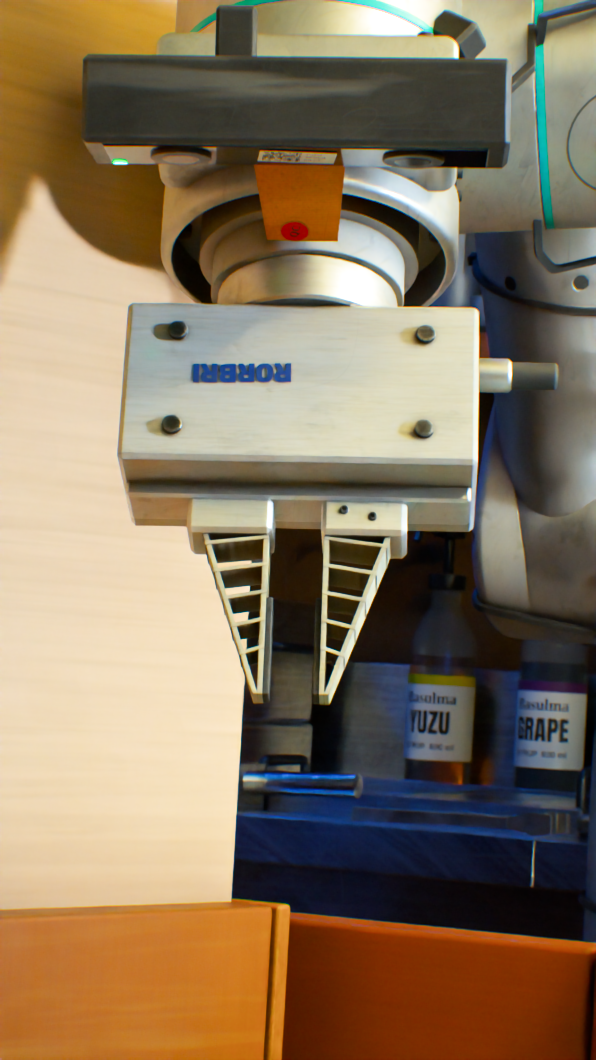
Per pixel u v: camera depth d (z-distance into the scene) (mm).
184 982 1007
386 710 2847
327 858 2192
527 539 1437
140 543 1020
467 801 2232
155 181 1026
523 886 2120
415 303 876
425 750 2736
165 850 1030
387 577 2882
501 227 973
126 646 1015
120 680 1013
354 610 800
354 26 834
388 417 797
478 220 965
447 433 794
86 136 747
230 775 1057
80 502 997
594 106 927
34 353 980
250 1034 1034
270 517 802
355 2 838
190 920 1009
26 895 977
